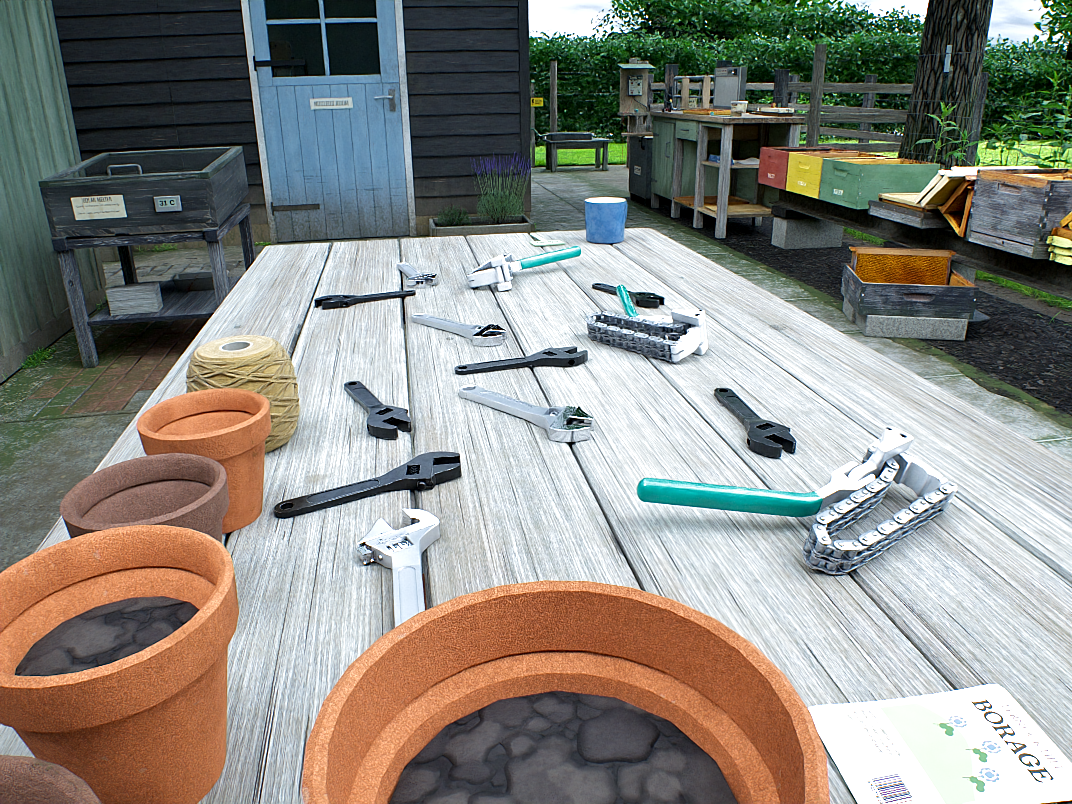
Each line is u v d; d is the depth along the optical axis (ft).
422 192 19.080
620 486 1.969
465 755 0.791
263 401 1.803
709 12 60.909
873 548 1.605
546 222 21.060
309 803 0.608
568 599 0.878
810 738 0.659
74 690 0.865
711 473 2.026
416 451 2.184
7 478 7.483
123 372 10.340
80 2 16.243
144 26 16.649
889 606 1.499
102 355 11.035
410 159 18.714
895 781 1.096
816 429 2.275
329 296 3.657
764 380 2.655
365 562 1.650
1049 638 1.391
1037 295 13.547
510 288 3.823
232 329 3.306
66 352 11.222
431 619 0.829
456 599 0.853
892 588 1.550
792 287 14.136
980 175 10.733
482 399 2.474
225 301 3.750
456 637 0.855
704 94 20.503
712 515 1.829
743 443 2.195
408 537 1.684
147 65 16.964
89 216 9.791
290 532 1.783
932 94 19.958
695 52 47.687
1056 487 1.919
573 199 25.258
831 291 13.850
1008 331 11.334
